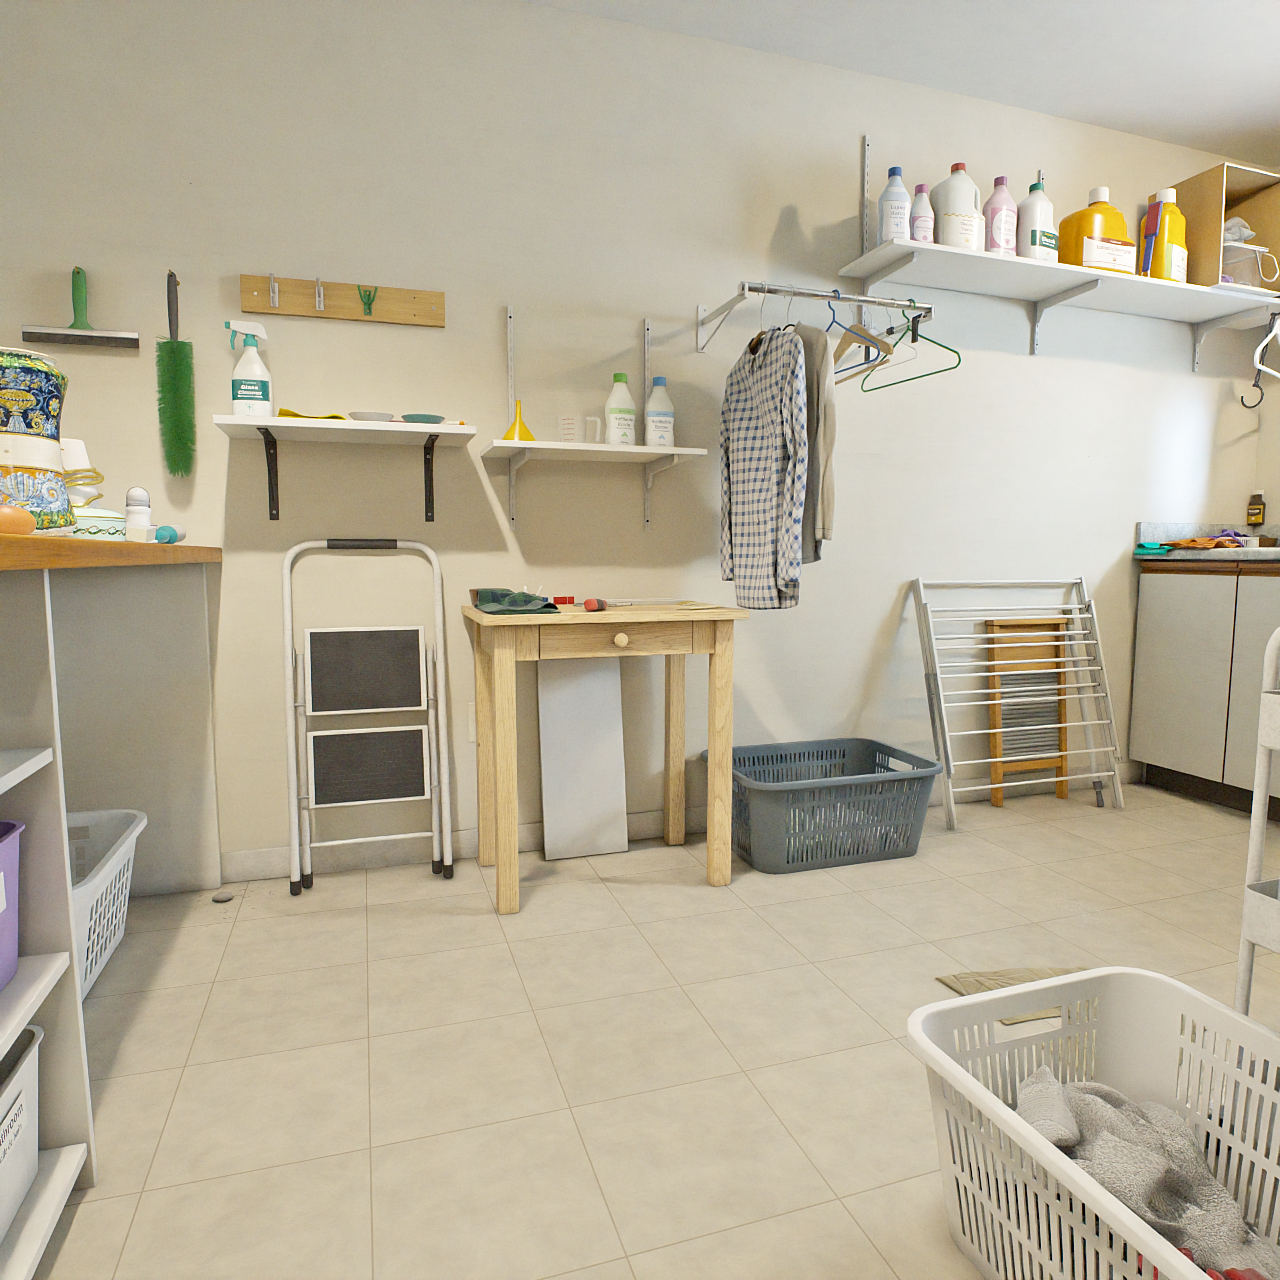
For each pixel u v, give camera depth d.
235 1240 1.053
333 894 2.163
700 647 2.154
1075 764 3.142
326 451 2.213
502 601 2.169
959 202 2.451
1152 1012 1.188
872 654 2.809
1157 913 2.040
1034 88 2.667
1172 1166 0.938
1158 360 3.083
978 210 2.515
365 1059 1.448
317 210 2.149
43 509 1.146
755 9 2.290
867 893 2.176
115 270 2.020
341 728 2.294
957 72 2.585
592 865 2.377
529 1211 1.108
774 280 2.568
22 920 1.080
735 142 2.486
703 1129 1.272
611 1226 1.083
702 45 2.425
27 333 1.952
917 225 2.449
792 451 2.072
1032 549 2.979
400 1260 1.026
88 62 1.957
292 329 2.158
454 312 2.281
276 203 2.117
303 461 2.198
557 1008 1.619
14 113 1.921
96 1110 1.300
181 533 1.851
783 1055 1.464
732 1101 1.339
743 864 2.385
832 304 2.638
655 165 2.416
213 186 2.068
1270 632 2.673
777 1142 1.243
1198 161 3.057
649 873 2.317
